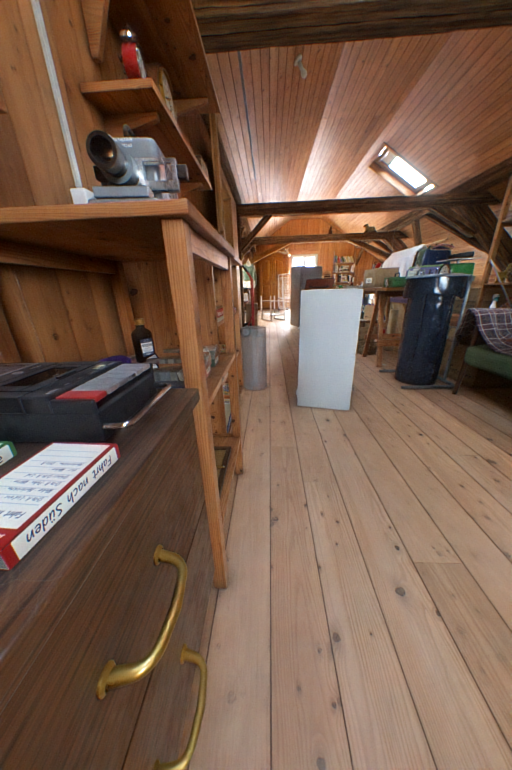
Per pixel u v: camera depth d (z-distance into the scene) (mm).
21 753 133
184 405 363
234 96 2306
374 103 3486
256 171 3947
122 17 860
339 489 1014
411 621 608
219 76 2020
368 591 670
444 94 3092
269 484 1049
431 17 1193
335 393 1635
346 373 1567
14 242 500
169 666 323
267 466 1156
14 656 118
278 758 436
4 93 522
